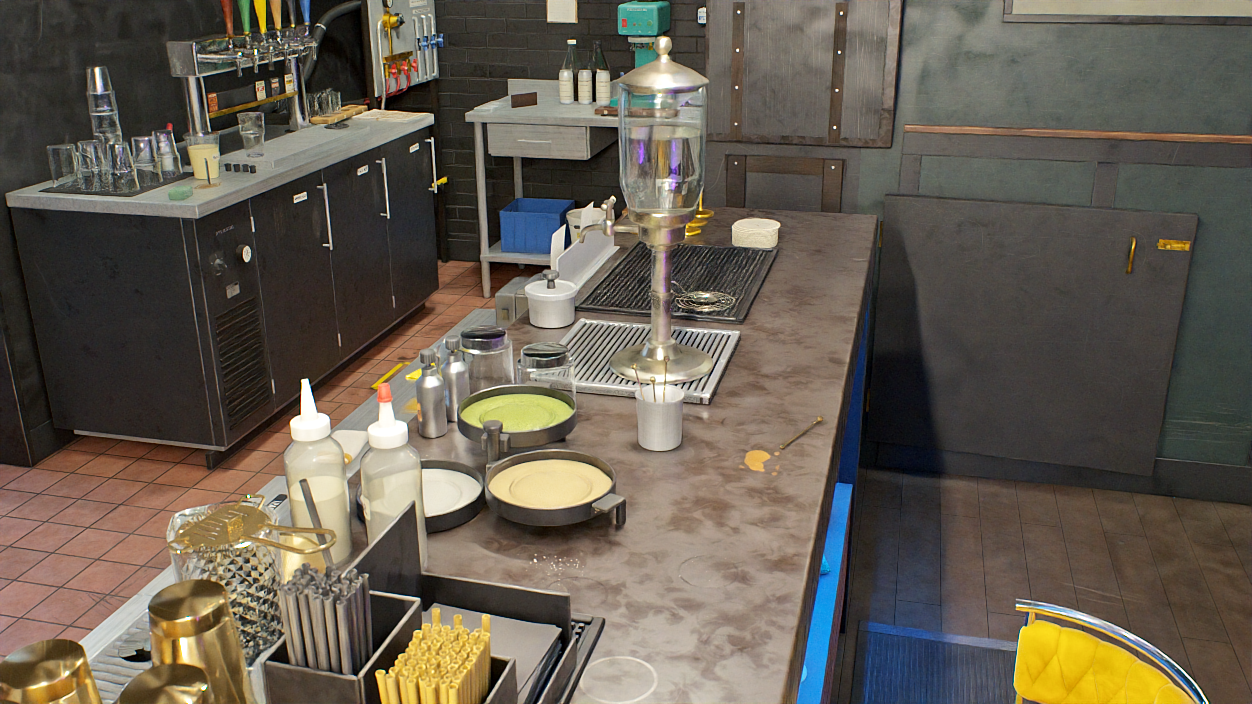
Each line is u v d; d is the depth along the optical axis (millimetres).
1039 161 3333
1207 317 3368
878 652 2821
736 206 3587
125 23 4112
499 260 5439
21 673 786
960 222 3395
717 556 1208
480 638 807
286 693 784
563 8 5519
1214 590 3079
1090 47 3194
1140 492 3596
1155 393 3384
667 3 5243
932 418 3632
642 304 1993
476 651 792
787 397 1611
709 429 1511
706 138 3514
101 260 3598
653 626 1088
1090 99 3241
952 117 3352
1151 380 3375
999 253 3389
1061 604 3021
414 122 4872
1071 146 3290
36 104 3730
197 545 937
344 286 4426
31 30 3683
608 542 1237
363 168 4497
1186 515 3468
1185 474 3540
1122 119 3238
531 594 997
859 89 3344
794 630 1081
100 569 3219
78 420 3852
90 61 3955
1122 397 3419
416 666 783
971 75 3298
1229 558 3233
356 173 4445
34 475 3775
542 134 5138
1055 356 3441
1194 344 3404
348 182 4388
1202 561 3218
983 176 3388
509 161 5881
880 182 3470
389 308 4831
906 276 3502
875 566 3205
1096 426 3474
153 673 785
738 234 2354
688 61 5472
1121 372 3395
